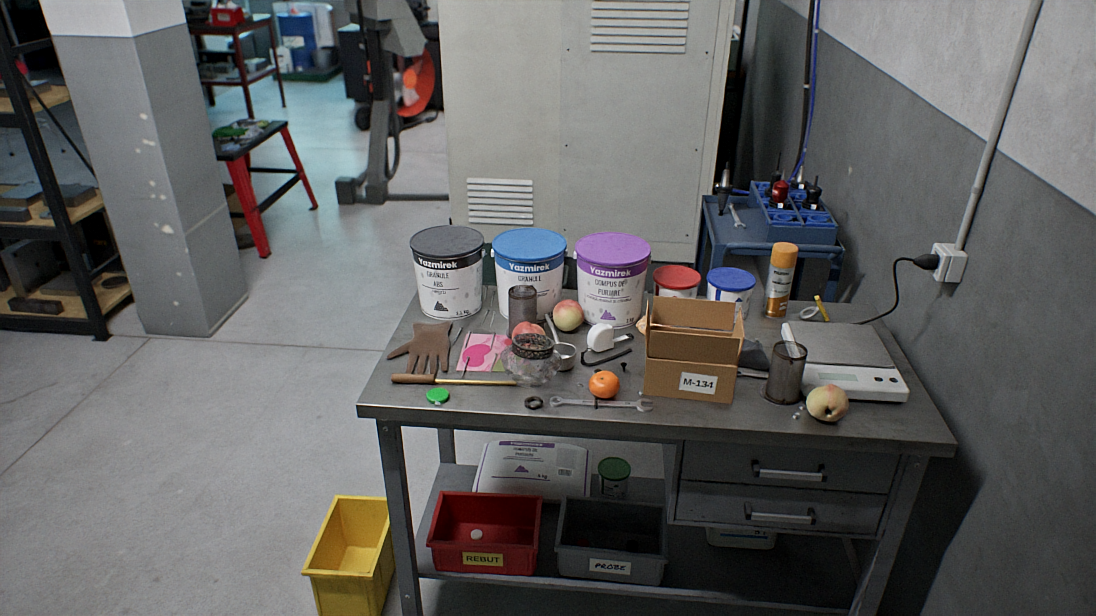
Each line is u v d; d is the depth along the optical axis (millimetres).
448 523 2148
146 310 3421
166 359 3306
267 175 5488
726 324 1706
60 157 5833
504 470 2234
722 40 2901
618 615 2138
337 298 3815
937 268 1738
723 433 1568
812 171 3075
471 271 1905
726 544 2075
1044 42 1446
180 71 3111
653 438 1631
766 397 1657
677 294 1908
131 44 2809
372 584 2036
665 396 1655
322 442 2809
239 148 4094
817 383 1634
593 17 2902
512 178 3271
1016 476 1463
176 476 2642
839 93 2759
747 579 1985
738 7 5269
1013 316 1503
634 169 3191
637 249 1882
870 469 1614
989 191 1624
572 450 2316
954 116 1812
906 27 2146
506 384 1687
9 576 2254
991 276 1597
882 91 2312
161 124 3004
